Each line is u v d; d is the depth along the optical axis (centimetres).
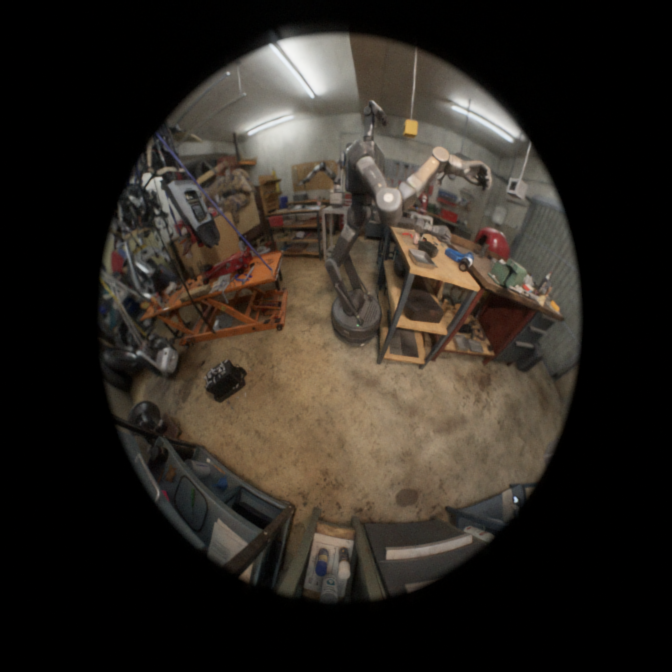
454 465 61.6
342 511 53.0
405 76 67.0
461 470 57.7
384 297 165.0
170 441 35.1
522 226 129.6
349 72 76.4
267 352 128.1
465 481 51.7
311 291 191.2
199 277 127.6
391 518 47.8
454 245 94.9
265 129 210.6
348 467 71.5
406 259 68.2
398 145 215.6
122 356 60.0
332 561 26.0
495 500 29.6
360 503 56.0
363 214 71.0
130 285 109.7
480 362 114.6
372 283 205.4
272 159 272.3
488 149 135.4
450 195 245.1
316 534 35.2
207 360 115.3
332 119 199.5
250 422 85.5
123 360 55.4
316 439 83.3
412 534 29.8
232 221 183.6
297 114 178.5
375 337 141.9
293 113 169.7
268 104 123.0
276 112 154.2
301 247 256.6
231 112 105.5
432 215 253.5
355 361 124.7
